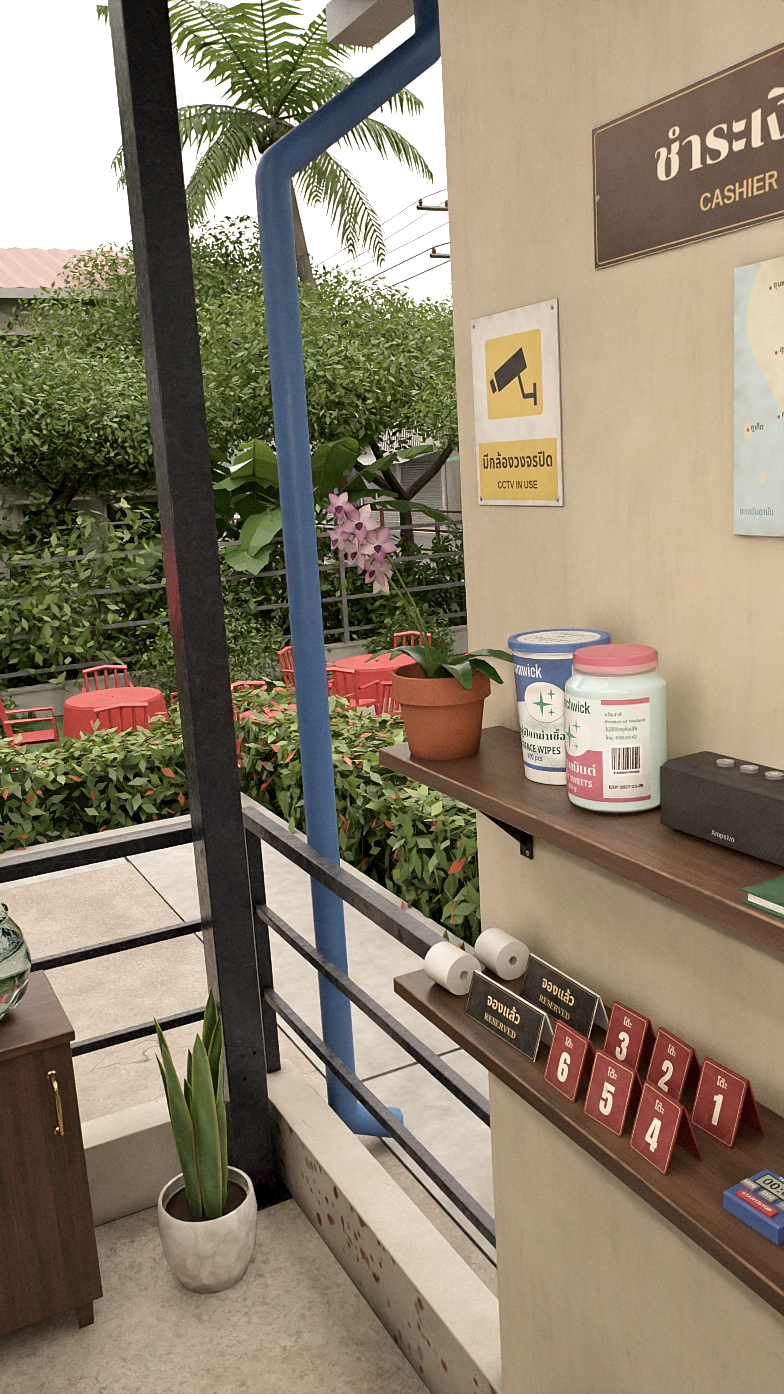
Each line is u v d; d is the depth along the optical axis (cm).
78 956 271.8
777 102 103.3
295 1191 284.0
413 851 453.1
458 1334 210.1
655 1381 152.8
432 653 151.3
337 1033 290.0
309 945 267.4
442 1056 350.1
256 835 291.1
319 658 270.7
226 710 260.5
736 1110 117.9
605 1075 123.7
